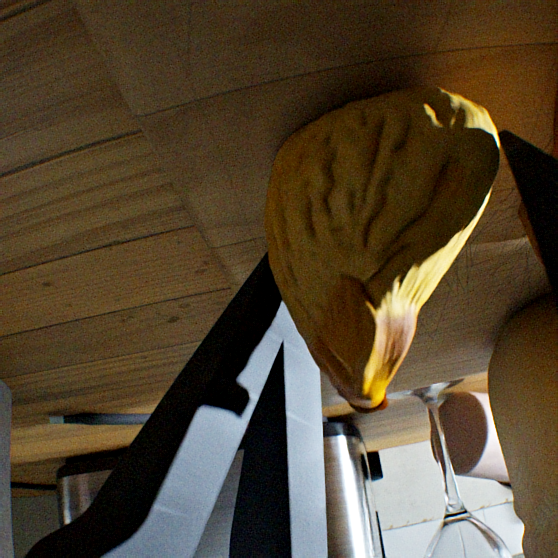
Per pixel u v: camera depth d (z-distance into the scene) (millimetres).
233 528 91
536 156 55
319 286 70
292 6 62
